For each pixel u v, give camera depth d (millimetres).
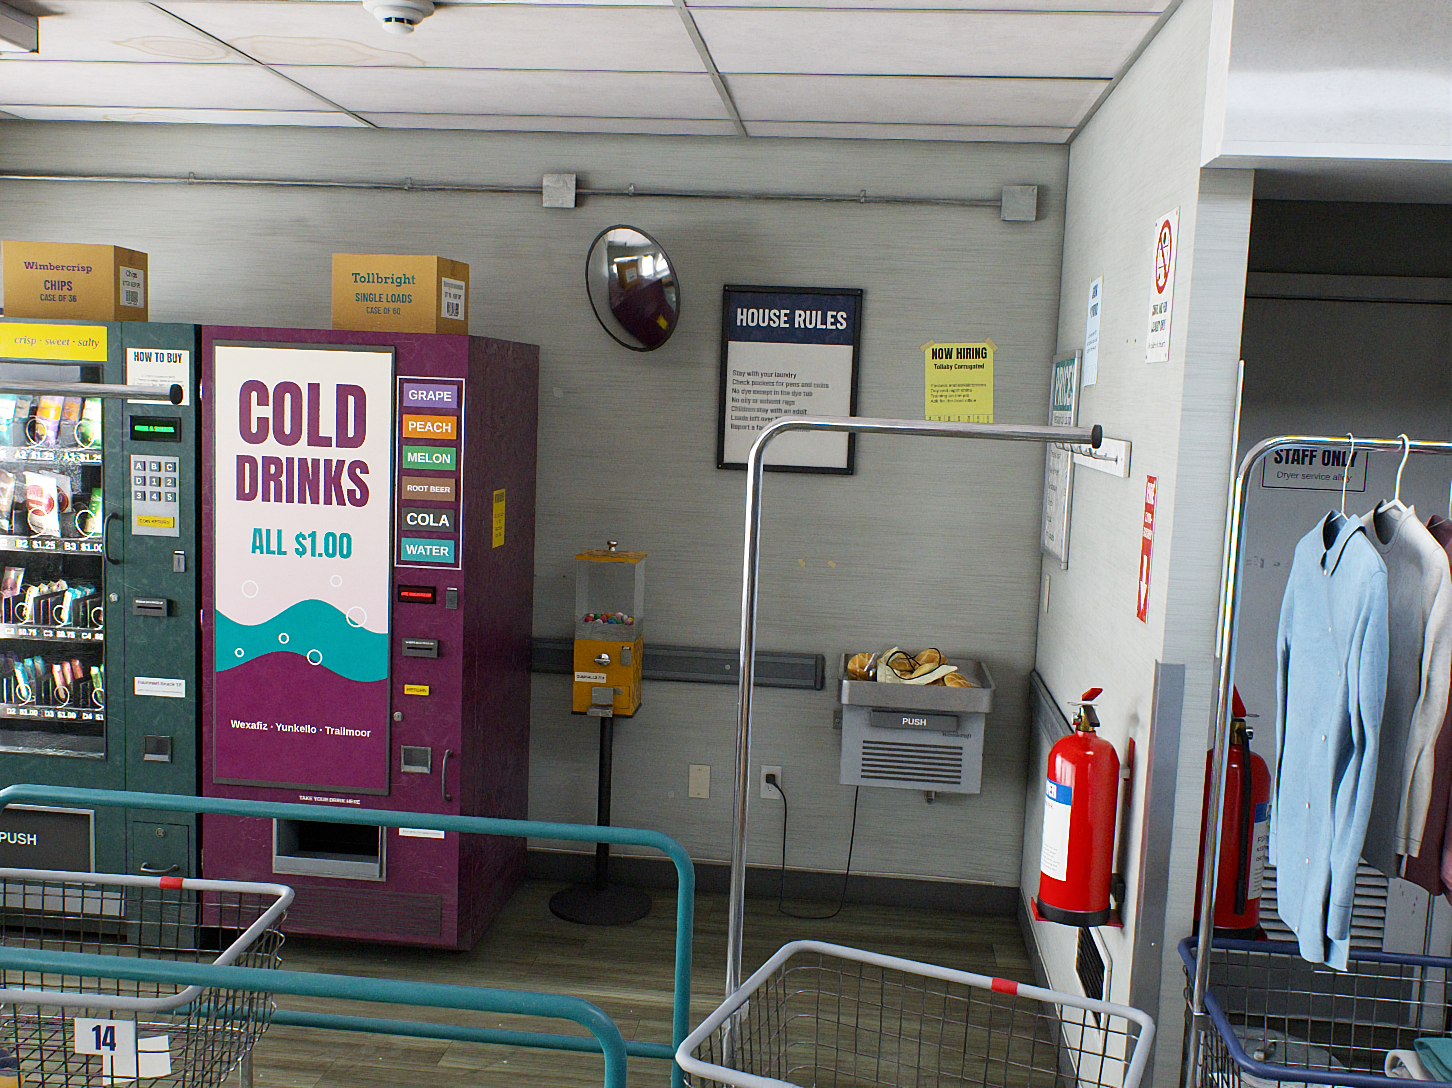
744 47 3282
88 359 3846
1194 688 2642
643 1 2929
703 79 3638
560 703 4695
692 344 4517
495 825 2803
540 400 4589
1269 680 3806
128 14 3213
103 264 4066
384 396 3764
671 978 4010
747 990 2359
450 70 3655
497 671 4201
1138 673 2849
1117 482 3202
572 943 4232
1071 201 4226
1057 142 4307
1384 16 2340
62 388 2380
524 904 4532
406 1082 3355
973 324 4417
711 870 4700
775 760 4639
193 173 4626
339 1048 3510
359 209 4583
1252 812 2758
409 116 4320
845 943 4319
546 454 4607
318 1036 3570
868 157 4395
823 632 4575
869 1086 3428
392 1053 3496
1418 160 2366
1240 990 3906
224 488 3840
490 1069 3435
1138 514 2936
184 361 3818
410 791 3886
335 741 3886
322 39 3371
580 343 4555
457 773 3866
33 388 2383
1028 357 4410
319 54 3532
